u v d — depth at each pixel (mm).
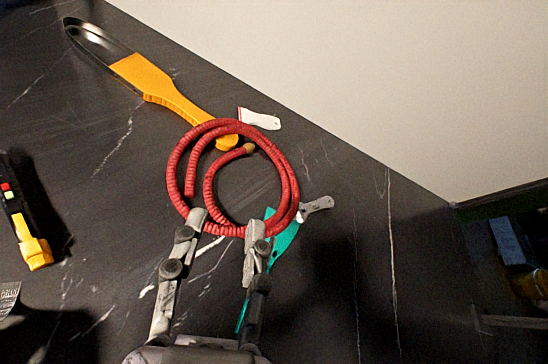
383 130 570
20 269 245
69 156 310
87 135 331
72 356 237
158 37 472
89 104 351
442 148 579
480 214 1054
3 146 282
